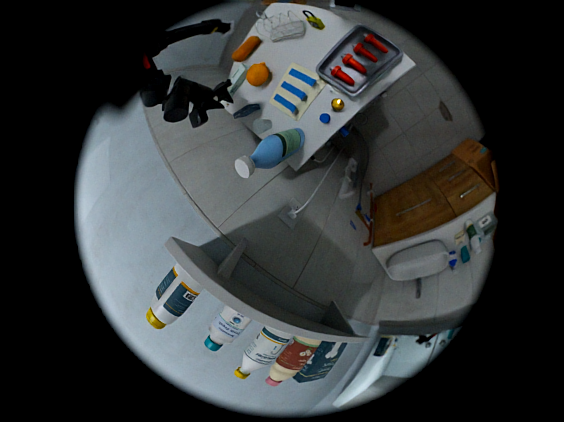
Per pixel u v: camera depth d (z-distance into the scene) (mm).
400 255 467
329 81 189
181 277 104
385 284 637
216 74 654
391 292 535
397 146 691
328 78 183
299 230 438
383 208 837
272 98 312
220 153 386
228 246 300
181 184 277
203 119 196
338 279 440
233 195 360
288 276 347
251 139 494
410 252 413
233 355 138
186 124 337
